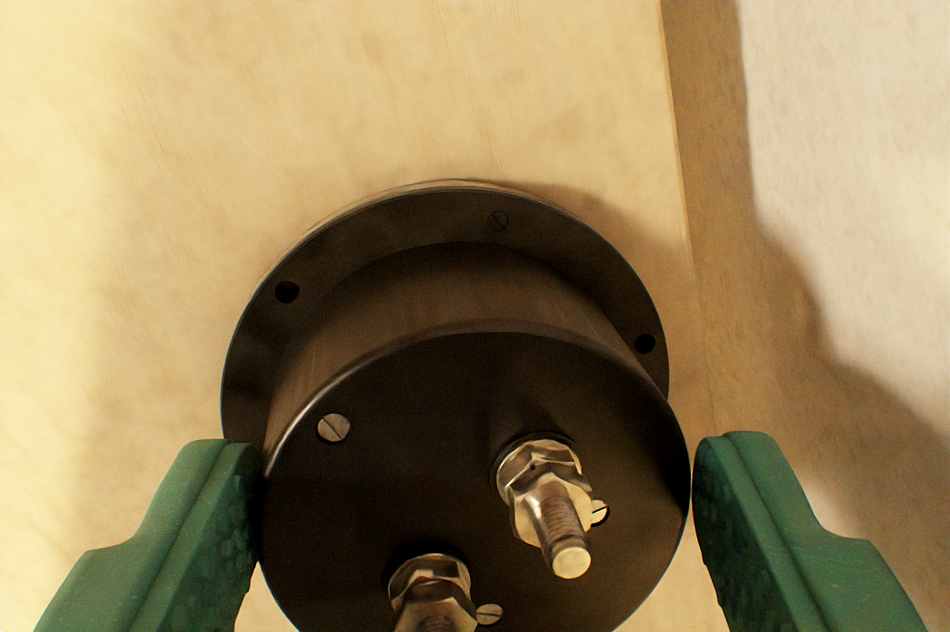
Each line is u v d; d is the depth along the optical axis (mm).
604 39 140
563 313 119
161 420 156
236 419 149
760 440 118
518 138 145
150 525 103
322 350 120
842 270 149
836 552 95
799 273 166
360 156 142
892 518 156
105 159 136
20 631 171
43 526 162
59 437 155
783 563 95
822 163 145
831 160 142
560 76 142
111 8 127
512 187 146
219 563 107
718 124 186
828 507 185
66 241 140
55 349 147
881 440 152
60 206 137
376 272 135
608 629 136
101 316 146
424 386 112
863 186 134
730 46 168
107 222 140
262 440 151
